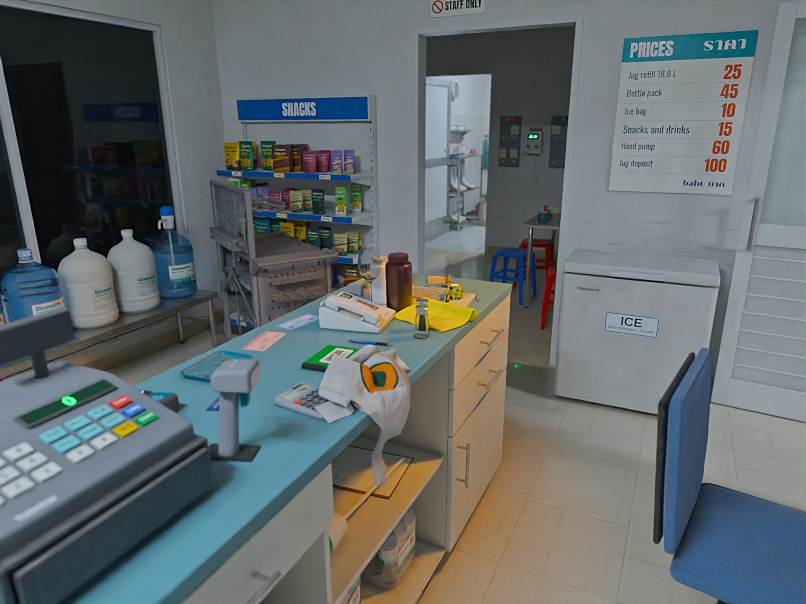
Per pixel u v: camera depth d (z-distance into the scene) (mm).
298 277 2996
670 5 2942
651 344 2957
